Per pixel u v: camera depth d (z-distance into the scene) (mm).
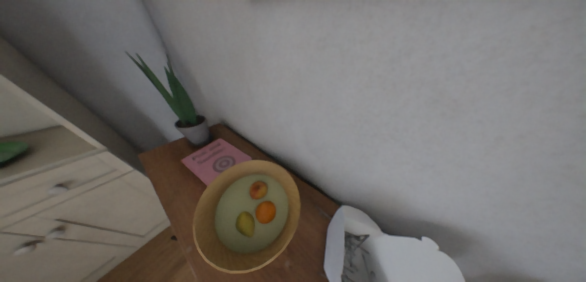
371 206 348
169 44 663
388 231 357
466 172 189
